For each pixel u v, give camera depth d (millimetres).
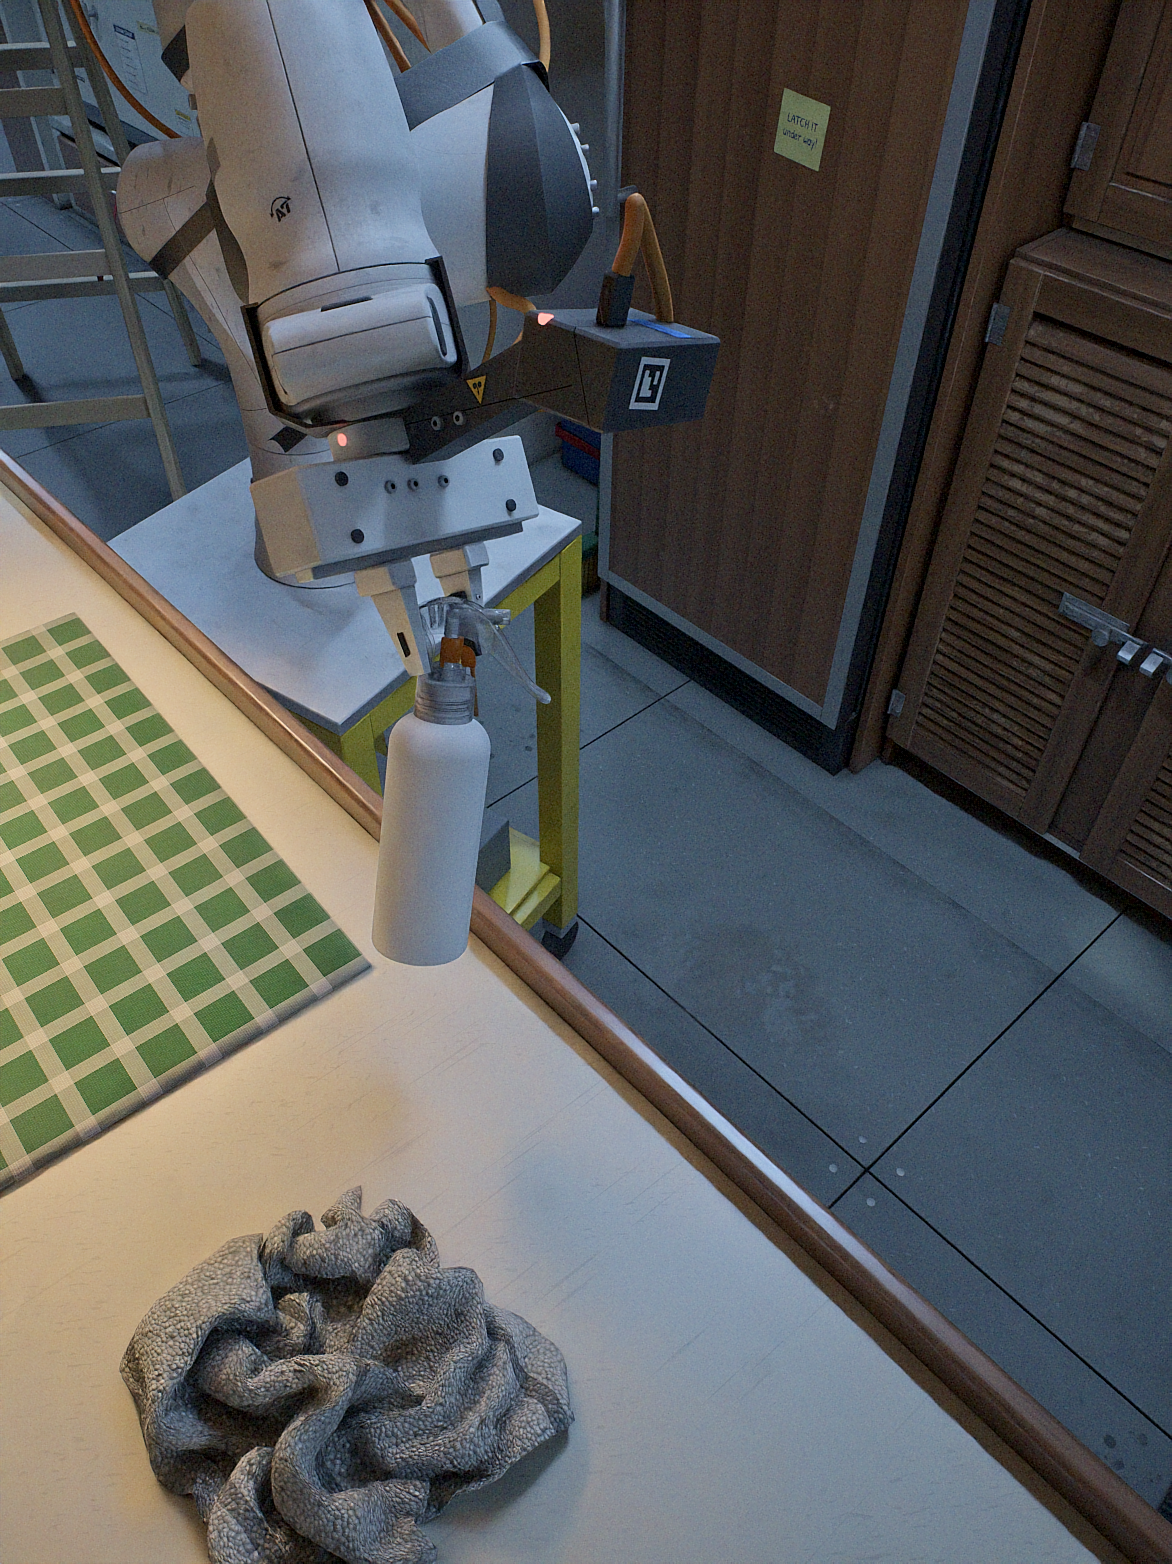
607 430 429
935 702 1939
